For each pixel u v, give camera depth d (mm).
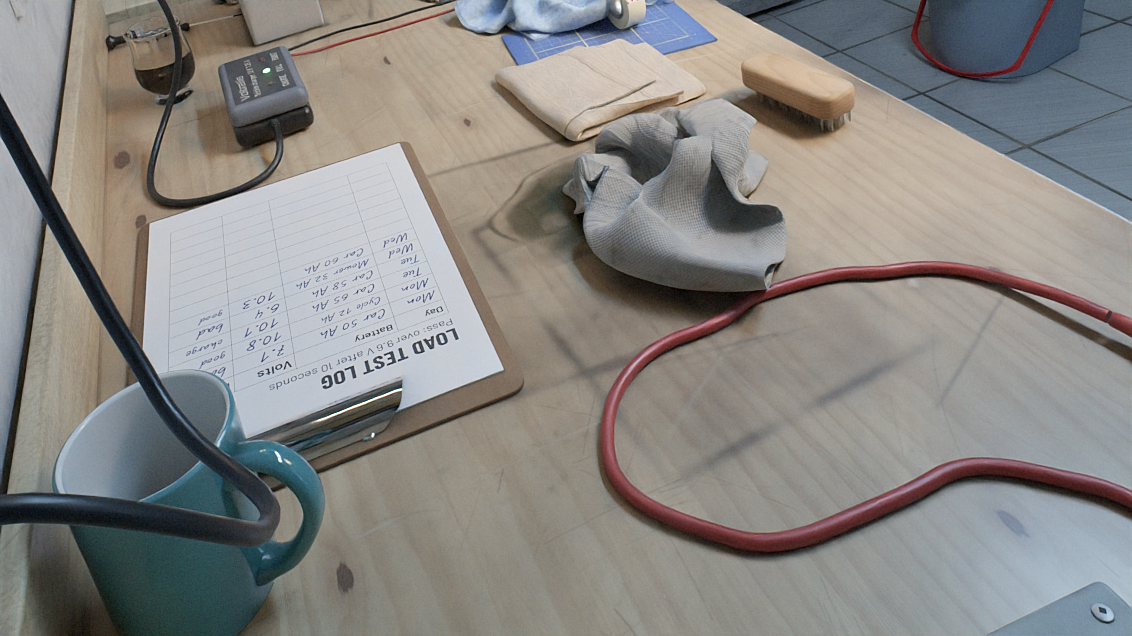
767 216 653
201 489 434
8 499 241
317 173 826
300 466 448
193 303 694
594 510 487
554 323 611
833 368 540
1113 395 498
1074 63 2471
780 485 481
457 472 523
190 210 811
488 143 827
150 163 885
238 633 463
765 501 475
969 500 459
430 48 1031
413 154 828
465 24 1061
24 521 241
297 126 902
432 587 467
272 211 785
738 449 503
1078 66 2456
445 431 550
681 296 612
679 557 457
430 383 578
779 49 884
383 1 1185
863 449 492
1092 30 2602
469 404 560
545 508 493
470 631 445
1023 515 449
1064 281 570
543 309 625
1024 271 582
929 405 509
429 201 757
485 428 546
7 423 523
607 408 533
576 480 504
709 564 452
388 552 488
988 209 637
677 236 622
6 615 412
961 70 2507
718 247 639
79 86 918
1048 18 2417
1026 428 488
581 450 521
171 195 850
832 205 668
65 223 357
